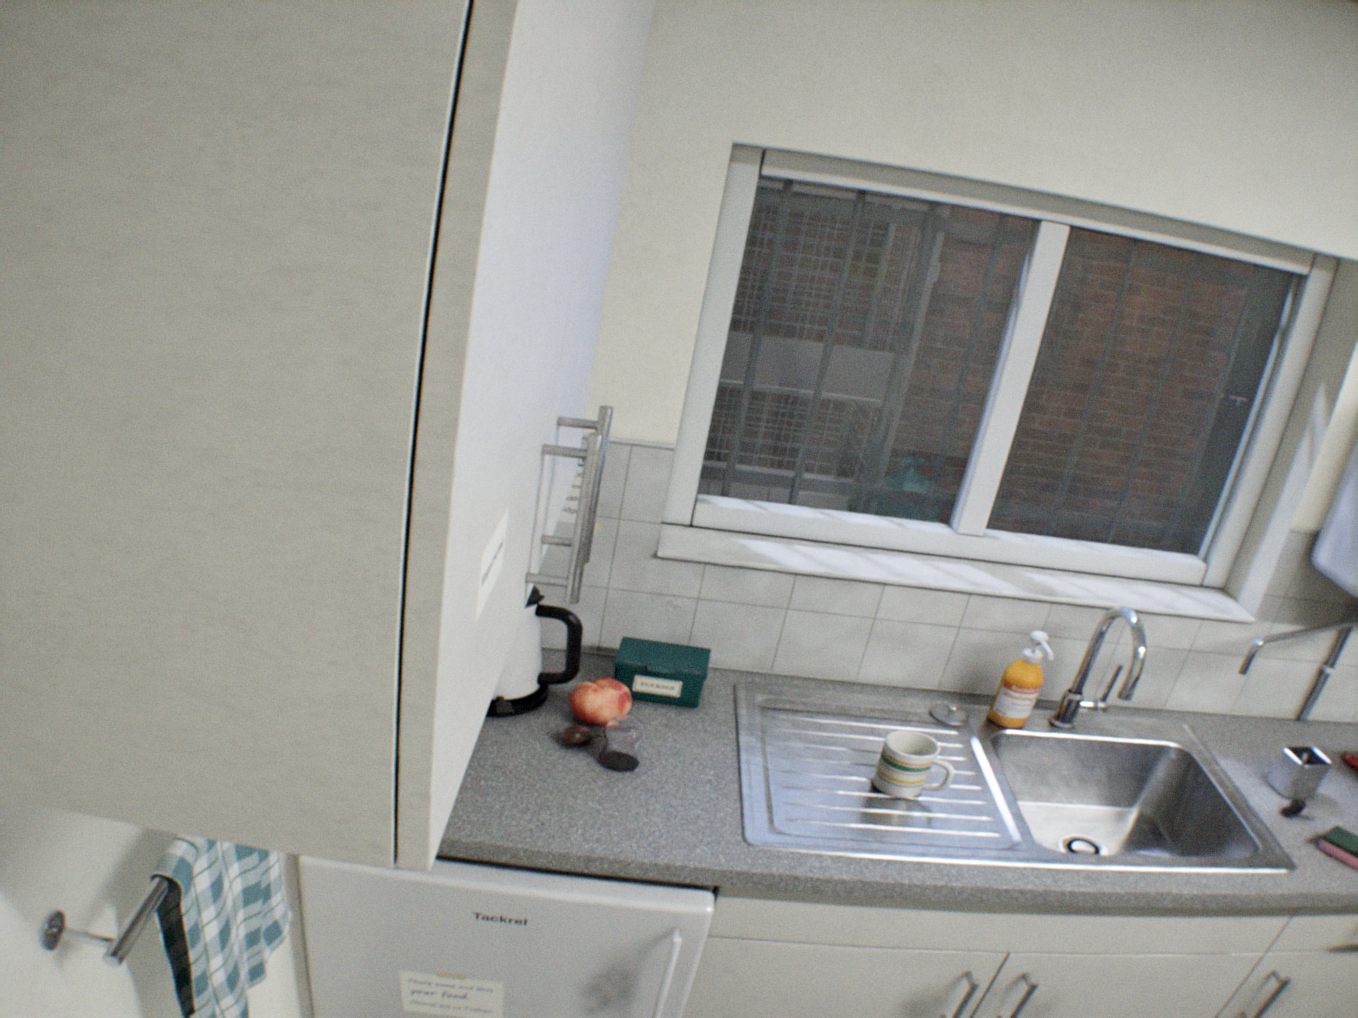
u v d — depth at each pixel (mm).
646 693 1758
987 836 1492
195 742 520
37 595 485
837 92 1502
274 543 469
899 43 1465
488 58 380
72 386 438
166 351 431
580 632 1644
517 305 542
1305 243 1571
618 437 1746
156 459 453
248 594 481
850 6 1443
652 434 1743
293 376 436
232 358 432
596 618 1882
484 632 649
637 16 881
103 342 429
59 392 439
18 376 436
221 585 479
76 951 748
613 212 1092
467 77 383
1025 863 1421
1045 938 1453
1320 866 1454
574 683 1795
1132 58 1457
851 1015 1531
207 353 431
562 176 614
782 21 1456
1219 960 1487
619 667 1737
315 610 484
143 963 889
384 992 1446
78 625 491
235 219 407
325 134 392
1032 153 1531
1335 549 1703
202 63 378
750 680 1886
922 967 1479
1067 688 1932
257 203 404
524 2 378
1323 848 1494
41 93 381
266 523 465
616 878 1407
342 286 419
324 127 391
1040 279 1743
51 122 387
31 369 434
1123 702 1946
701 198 1578
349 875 1338
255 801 536
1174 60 1454
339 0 368
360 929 1385
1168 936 1458
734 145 1661
